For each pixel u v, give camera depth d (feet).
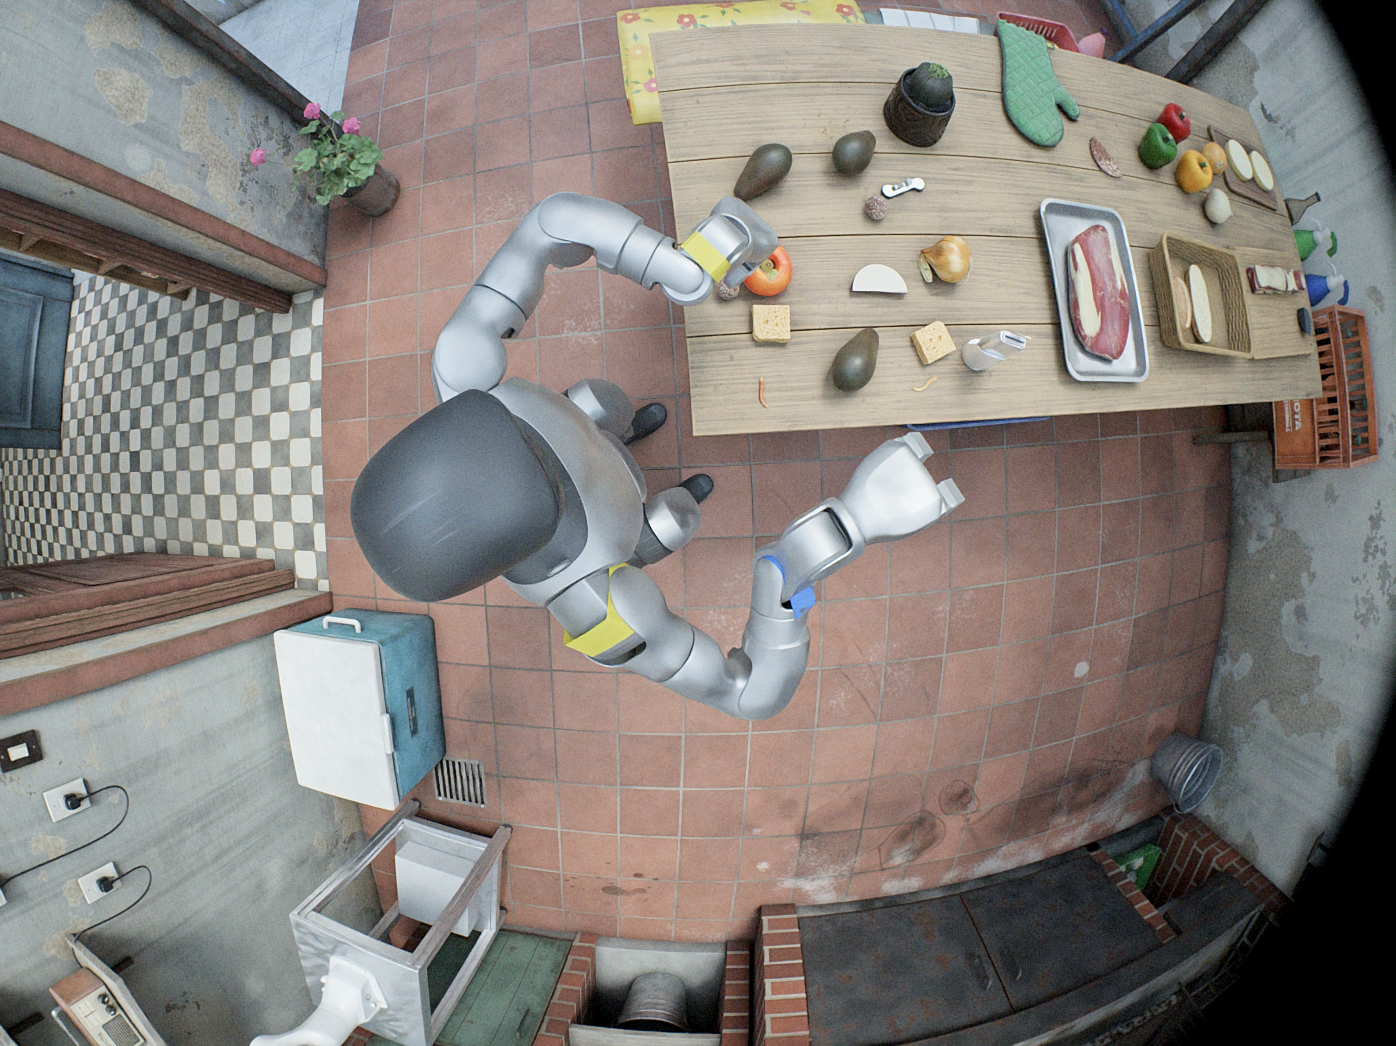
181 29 3.520
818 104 2.590
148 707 3.418
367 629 5.062
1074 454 4.055
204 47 3.865
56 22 2.331
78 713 2.766
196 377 6.790
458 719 5.584
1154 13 2.696
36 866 1.896
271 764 4.649
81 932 1.926
